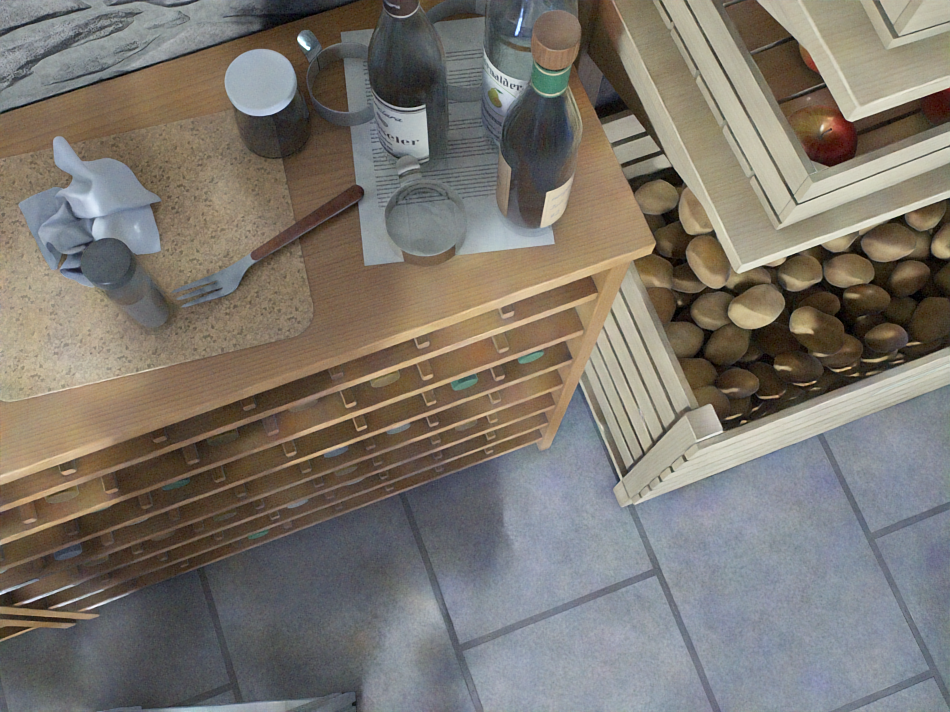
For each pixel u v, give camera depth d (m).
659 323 1.284
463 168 0.916
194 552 1.569
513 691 1.731
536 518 1.818
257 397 0.997
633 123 1.397
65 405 0.850
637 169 1.560
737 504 1.826
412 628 1.762
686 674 1.740
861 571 1.792
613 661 1.746
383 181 0.912
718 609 1.772
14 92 0.922
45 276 0.882
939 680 1.738
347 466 1.422
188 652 1.749
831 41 0.655
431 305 0.877
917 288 1.501
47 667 1.741
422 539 1.807
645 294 1.295
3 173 0.911
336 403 1.124
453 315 0.876
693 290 1.498
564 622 1.765
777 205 0.898
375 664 1.744
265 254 0.875
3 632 1.653
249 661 1.745
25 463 0.836
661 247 1.524
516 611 1.770
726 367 1.519
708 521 1.817
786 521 1.817
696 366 1.449
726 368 1.516
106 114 0.931
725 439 1.240
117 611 1.769
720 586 1.784
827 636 1.759
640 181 1.623
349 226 0.899
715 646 1.754
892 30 0.644
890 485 1.837
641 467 1.556
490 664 1.744
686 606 1.774
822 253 1.559
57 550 1.213
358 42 0.954
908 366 1.268
